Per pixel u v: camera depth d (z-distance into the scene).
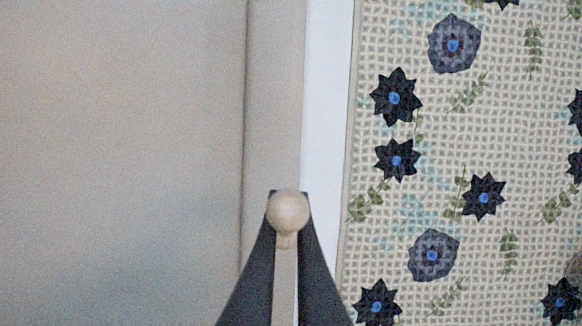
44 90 0.254
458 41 0.344
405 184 0.356
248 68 0.334
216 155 0.325
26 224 0.258
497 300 0.384
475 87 0.352
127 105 0.282
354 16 0.331
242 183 0.347
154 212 0.303
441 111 0.351
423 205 0.361
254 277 0.099
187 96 0.305
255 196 0.346
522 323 0.391
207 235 0.330
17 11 0.240
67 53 0.258
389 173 0.353
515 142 0.364
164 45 0.291
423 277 0.371
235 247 0.348
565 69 0.360
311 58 0.334
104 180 0.281
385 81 0.341
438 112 0.351
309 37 0.332
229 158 0.333
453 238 0.369
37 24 0.247
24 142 0.252
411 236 0.364
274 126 0.339
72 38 0.258
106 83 0.273
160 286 0.314
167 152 0.303
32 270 0.264
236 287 0.095
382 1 0.332
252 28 0.328
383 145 0.349
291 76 0.334
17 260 0.258
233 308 0.089
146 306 0.310
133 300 0.303
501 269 0.380
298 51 0.332
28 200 0.257
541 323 0.394
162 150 0.300
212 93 0.316
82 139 0.270
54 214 0.266
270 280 0.099
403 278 0.368
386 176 0.353
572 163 0.374
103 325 0.294
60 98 0.259
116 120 0.280
